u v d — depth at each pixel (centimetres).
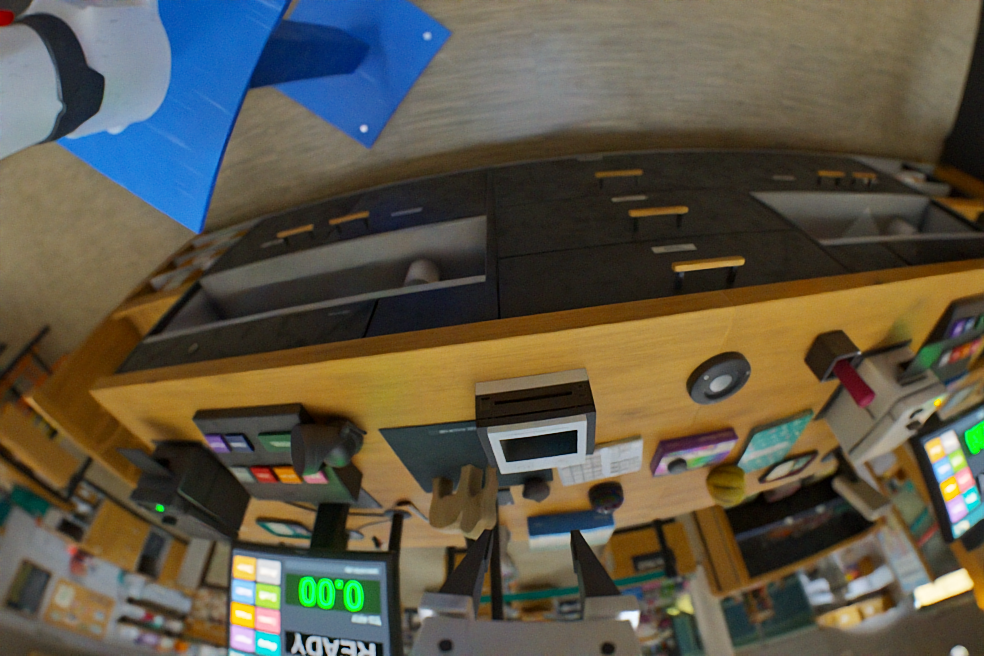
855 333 45.4
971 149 78.4
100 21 14.1
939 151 104.6
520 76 94.5
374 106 94.8
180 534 400.3
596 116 103.9
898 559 175.8
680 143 110.3
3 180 69.2
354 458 54.9
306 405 45.1
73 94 14.4
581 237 60.3
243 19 23.0
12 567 150.4
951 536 36.2
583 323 40.2
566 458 42.4
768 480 80.6
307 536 82.6
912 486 287.2
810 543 162.5
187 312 68.2
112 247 107.5
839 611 371.7
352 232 76.2
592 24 84.9
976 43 57.8
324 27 65.8
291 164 103.4
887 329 45.9
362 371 41.4
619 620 12.2
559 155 112.0
